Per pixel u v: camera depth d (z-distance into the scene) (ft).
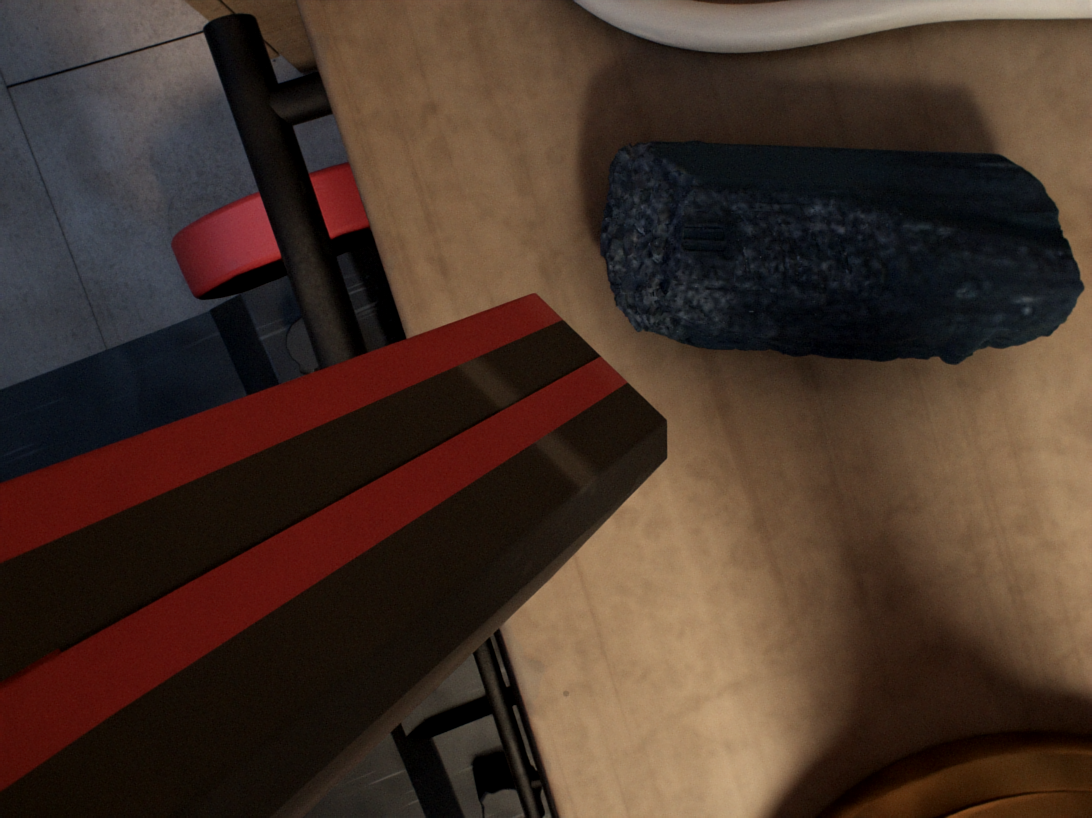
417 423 0.197
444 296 0.507
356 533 0.167
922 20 0.483
